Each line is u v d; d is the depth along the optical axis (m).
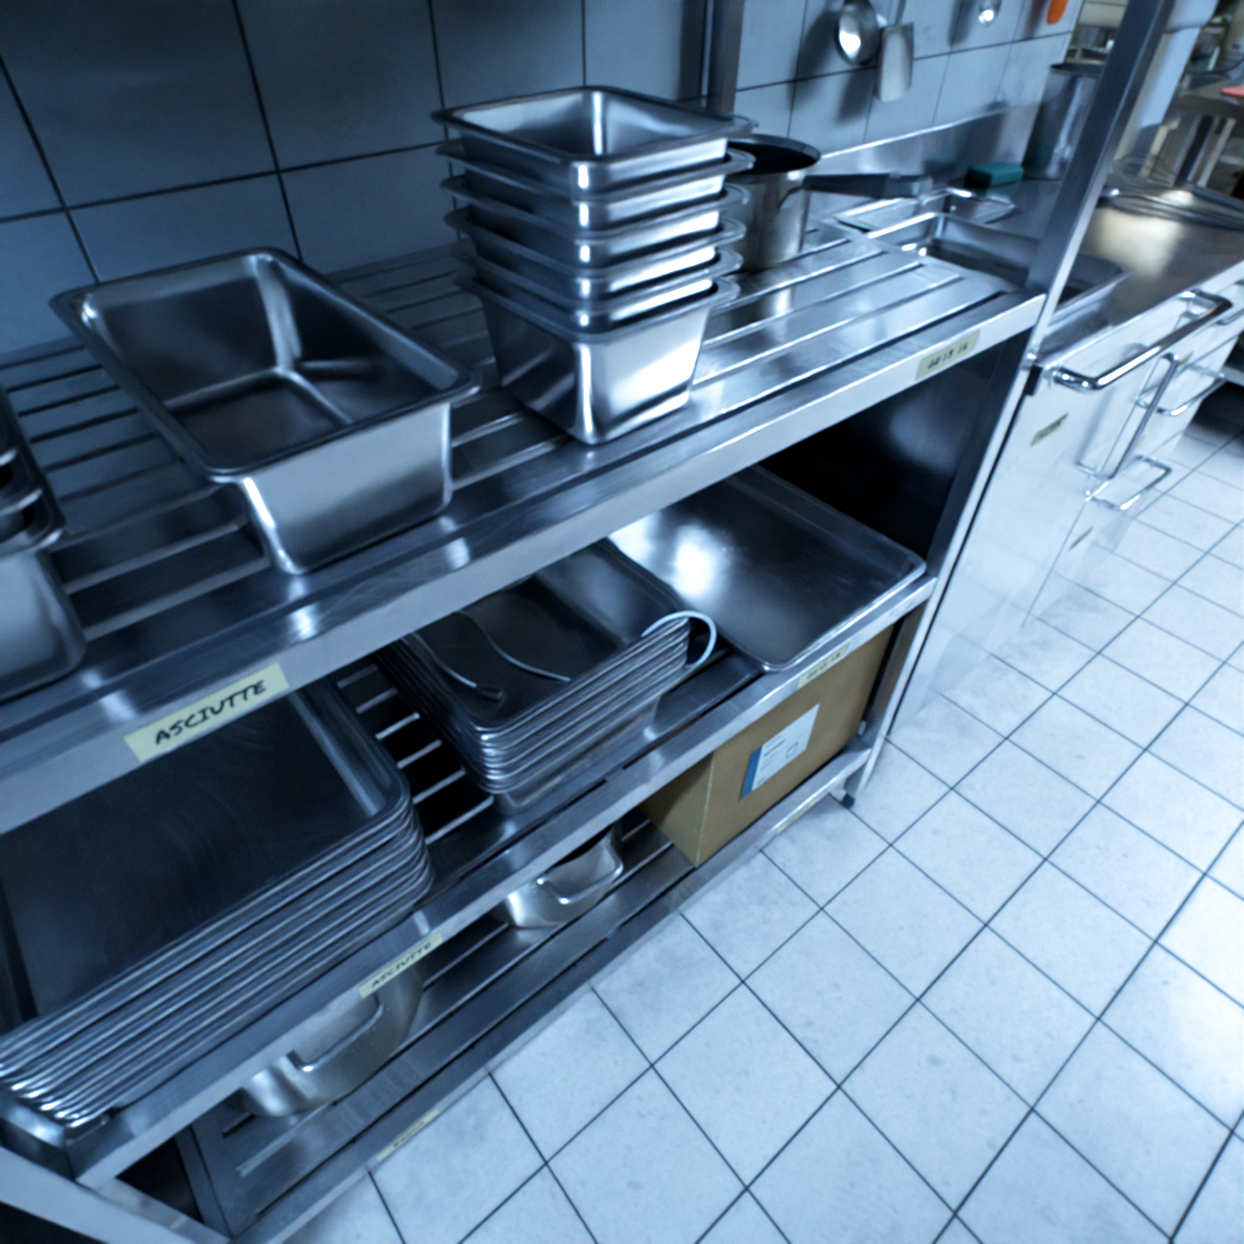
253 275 0.645
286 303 0.645
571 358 0.554
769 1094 1.176
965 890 1.414
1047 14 1.427
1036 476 1.177
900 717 1.430
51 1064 0.522
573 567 0.926
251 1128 0.970
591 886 1.038
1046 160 1.488
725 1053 1.217
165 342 0.625
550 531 0.542
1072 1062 1.210
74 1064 0.540
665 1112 1.159
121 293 0.593
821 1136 1.137
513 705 0.831
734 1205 1.078
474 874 0.784
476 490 0.570
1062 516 1.390
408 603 0.494
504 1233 1.055
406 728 0.917
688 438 0.623
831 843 1.481
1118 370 0.953
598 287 0.510
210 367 0.655
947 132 1.419
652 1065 1.206
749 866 1.446
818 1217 1.069
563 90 0.586
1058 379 0.957
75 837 0.667
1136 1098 1.174
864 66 1.247
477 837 0.814
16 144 0.671
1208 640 1.878
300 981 0.683
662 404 0.623
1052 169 1.491
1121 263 1.074
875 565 1.130
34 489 0.355
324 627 0.466
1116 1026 1.248
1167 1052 1.220
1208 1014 1.261
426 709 0.778
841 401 0.693
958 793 1.565
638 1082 1.187
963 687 1.766
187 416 0.643
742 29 1.067
